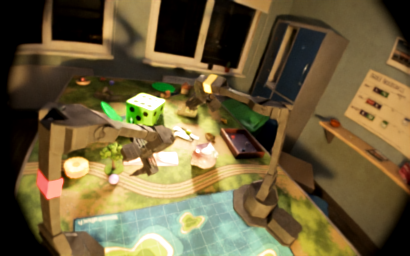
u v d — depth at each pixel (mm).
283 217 670
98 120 298
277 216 668
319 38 1818
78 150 761
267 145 2518
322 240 678
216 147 1053
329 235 705
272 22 2679
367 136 1793
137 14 1978
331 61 1978
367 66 1774
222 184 821
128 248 497
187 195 723
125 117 1077
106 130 298
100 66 2120
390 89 1567
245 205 718
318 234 700
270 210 684
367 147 1687
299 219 750
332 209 2088
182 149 960
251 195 692
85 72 2039
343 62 2010
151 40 2225
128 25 2004
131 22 1999
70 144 255
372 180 1727
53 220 296
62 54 1806
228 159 986
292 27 2344
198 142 1050
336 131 1827
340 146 2059
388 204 1555
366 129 1803
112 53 2098
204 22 2350
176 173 807
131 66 2270
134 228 554
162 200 674
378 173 1678
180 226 603
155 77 2470
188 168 853
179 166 849
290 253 602
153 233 557
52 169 264
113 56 2096
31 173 590
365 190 1784
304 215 775
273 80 2834
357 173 1873
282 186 908
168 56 2416
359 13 1787
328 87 2191
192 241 568
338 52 1944
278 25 2301
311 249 634
